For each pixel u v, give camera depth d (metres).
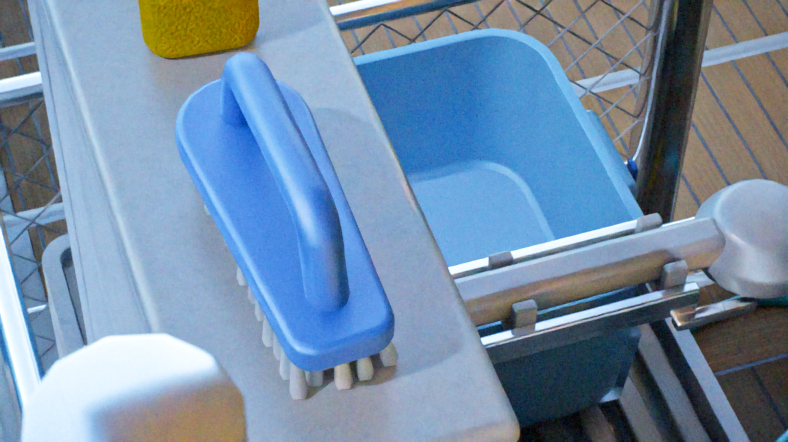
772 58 2.961
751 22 3.374
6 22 3.728
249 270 0.796
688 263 1.098
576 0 3.409
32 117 3.218
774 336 2.297
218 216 0.816
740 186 1.120
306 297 0.782
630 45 3.336
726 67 2.948
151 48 0.923
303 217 0.758
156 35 0.914
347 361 0.778
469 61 1.722
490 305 1.069
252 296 0.828
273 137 0.779
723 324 2.309
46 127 3.203
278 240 0.803
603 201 1.622
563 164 1.695
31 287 2.670
